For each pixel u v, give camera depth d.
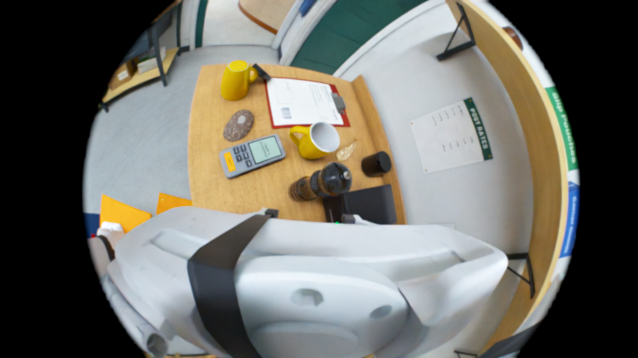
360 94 0.618
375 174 0.544
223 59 0.975
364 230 0.080
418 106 0.456
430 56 0.326
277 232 0.066
